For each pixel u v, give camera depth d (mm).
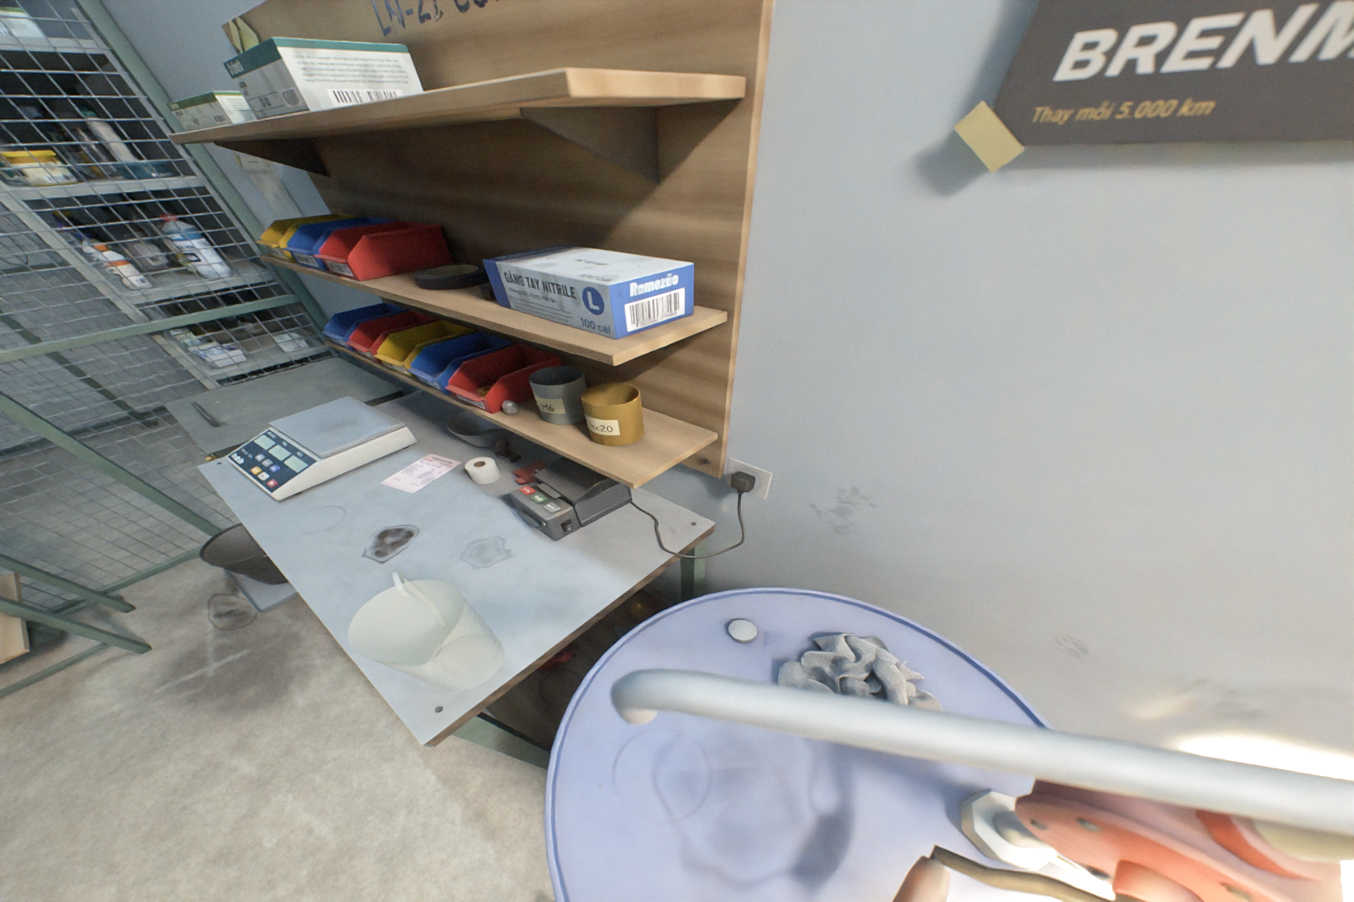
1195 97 256
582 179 540
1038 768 186
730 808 488
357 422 1108
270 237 923
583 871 451
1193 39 244
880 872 441
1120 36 257
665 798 497
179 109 731
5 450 2517
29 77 1331
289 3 639
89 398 2718
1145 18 249
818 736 204
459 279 665
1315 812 170
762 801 492
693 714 215
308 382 1516
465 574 806
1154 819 269
